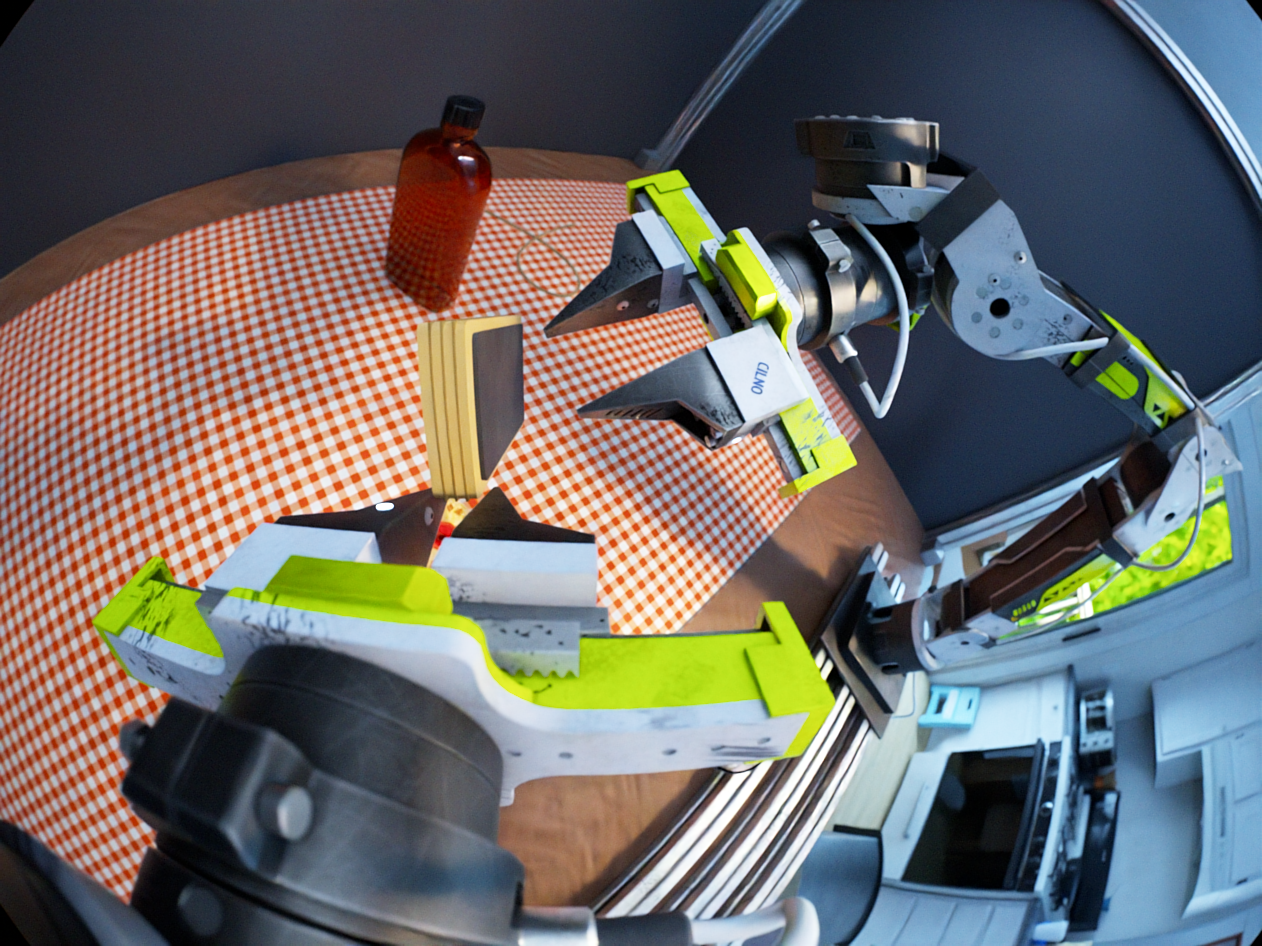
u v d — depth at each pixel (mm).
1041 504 559
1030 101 320
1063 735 1178
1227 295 195
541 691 73
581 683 77
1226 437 637
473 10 315
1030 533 306
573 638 75
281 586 57
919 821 1342
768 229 752
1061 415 508
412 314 382
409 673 56
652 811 308
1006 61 305
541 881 239
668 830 299
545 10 364
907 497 781
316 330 320
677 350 568
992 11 261
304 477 276
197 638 61
